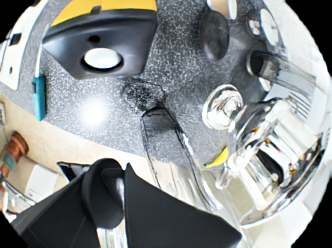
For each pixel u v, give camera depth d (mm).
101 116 211
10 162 449
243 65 201
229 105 213
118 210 71
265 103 105
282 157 68
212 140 337
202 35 132
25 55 66
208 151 369
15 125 703
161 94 214
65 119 190
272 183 71
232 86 227
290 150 60
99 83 173
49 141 1101
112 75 51
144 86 197
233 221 902
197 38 157
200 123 281
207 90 228
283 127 77
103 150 1412
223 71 206
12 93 86
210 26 113
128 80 184
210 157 399
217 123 247
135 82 189
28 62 82
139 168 1806
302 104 123
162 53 167
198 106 248
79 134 221
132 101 208
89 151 1370
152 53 164
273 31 75
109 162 78
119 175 61
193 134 299
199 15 126
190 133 294
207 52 149
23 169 814
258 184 93
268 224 484
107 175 61
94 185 54
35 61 93
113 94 192
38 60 85
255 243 420
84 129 217
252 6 80
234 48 173
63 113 182
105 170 65
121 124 233
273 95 238
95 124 218
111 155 1497
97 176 59
